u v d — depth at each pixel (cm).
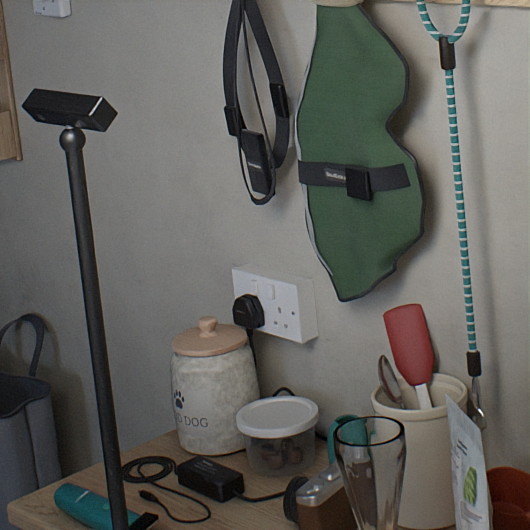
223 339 221.6
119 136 251.3
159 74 239.7
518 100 184.3
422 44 194.9
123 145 250.9
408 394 201.9
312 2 198.8
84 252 159.0
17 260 284.4
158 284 250.1
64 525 204.5
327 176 203.0
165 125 240.9
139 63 243.3
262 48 210.6
